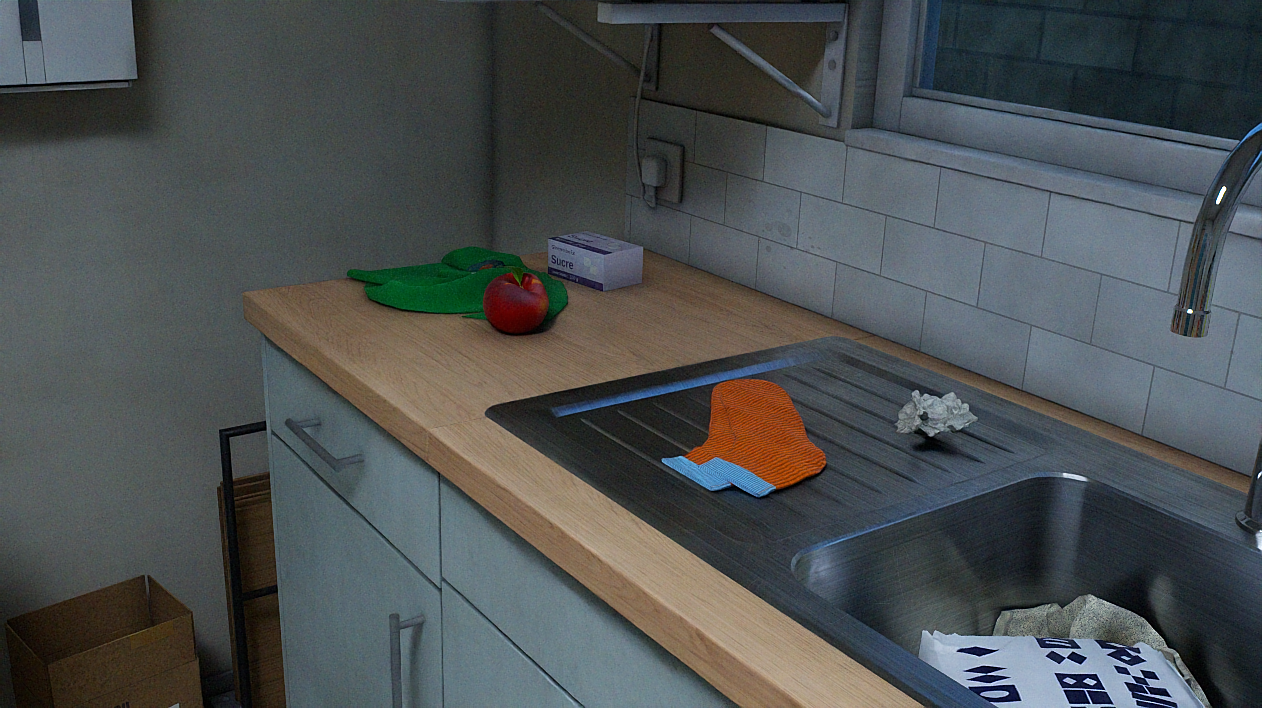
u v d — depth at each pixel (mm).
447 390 1299
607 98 1934
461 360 1390
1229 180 842
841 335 1525
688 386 1343
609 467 1121
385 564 1406
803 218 1599
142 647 1906
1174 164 1209
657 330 1518
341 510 1497
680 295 1668
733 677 845
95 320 1946
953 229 1398
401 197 2188
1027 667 949
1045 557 1161
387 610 1424
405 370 1352
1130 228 1213
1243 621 1021
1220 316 1149
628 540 993
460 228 2274
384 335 1464
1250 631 1017
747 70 1654
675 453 1172
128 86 1766
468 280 1577
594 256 1668
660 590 919
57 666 1812
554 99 2061
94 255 1916
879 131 1501
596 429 1221
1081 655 967
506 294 1448
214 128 1965
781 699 805
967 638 996
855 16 1479
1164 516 1073
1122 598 1115
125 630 2063
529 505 1050
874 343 1499
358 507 1447
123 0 1717
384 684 1474
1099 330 1261
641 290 1685
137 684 1916
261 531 2056
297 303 1575
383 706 1490
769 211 1652
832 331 1539
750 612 893
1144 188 1209
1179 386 1196
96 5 1698
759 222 1672
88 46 1708
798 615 885
